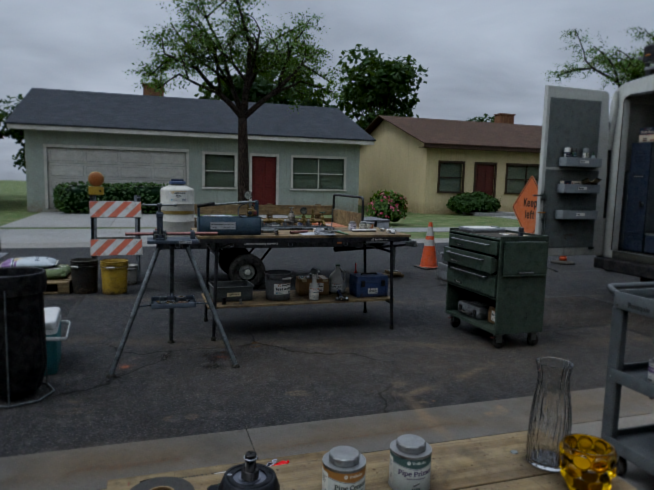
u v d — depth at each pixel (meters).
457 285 4.910
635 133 6.594
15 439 2.748
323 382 3.623
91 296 6.017
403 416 3.130
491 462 1.082
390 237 4.797
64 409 3.112
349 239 4.682
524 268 4.366
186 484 0.888
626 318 2.428
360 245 6.885
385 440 2.838
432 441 2.831
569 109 6.282
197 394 3.372
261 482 0.689
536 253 4.383
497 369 3.960
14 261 6.251
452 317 5.067
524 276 4.402
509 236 4.313
